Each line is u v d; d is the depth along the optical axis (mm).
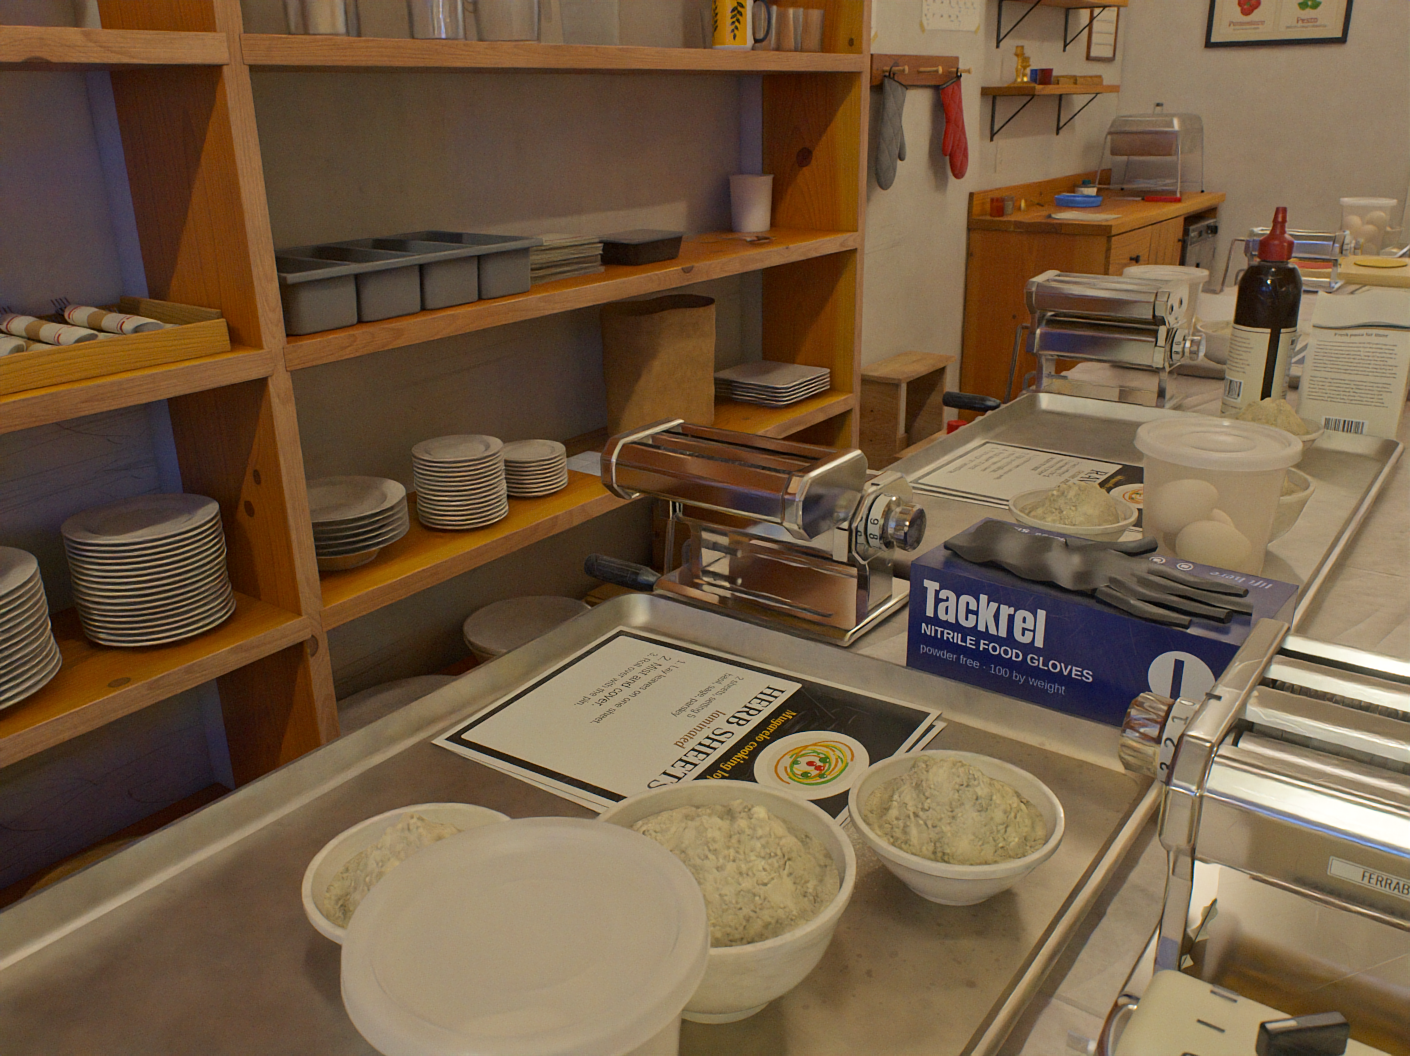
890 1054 532
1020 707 791
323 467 2195
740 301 3191
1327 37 4734
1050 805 641
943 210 4080
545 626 2575
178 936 615
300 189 2046
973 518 1198
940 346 4271
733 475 861
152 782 2033
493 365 2496
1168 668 759
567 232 2600
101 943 611
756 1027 548
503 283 2033
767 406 2943
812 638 948
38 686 1531
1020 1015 528
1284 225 1417
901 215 3840
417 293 1886
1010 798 633
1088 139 5081
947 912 623
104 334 1581
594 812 716
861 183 2885
